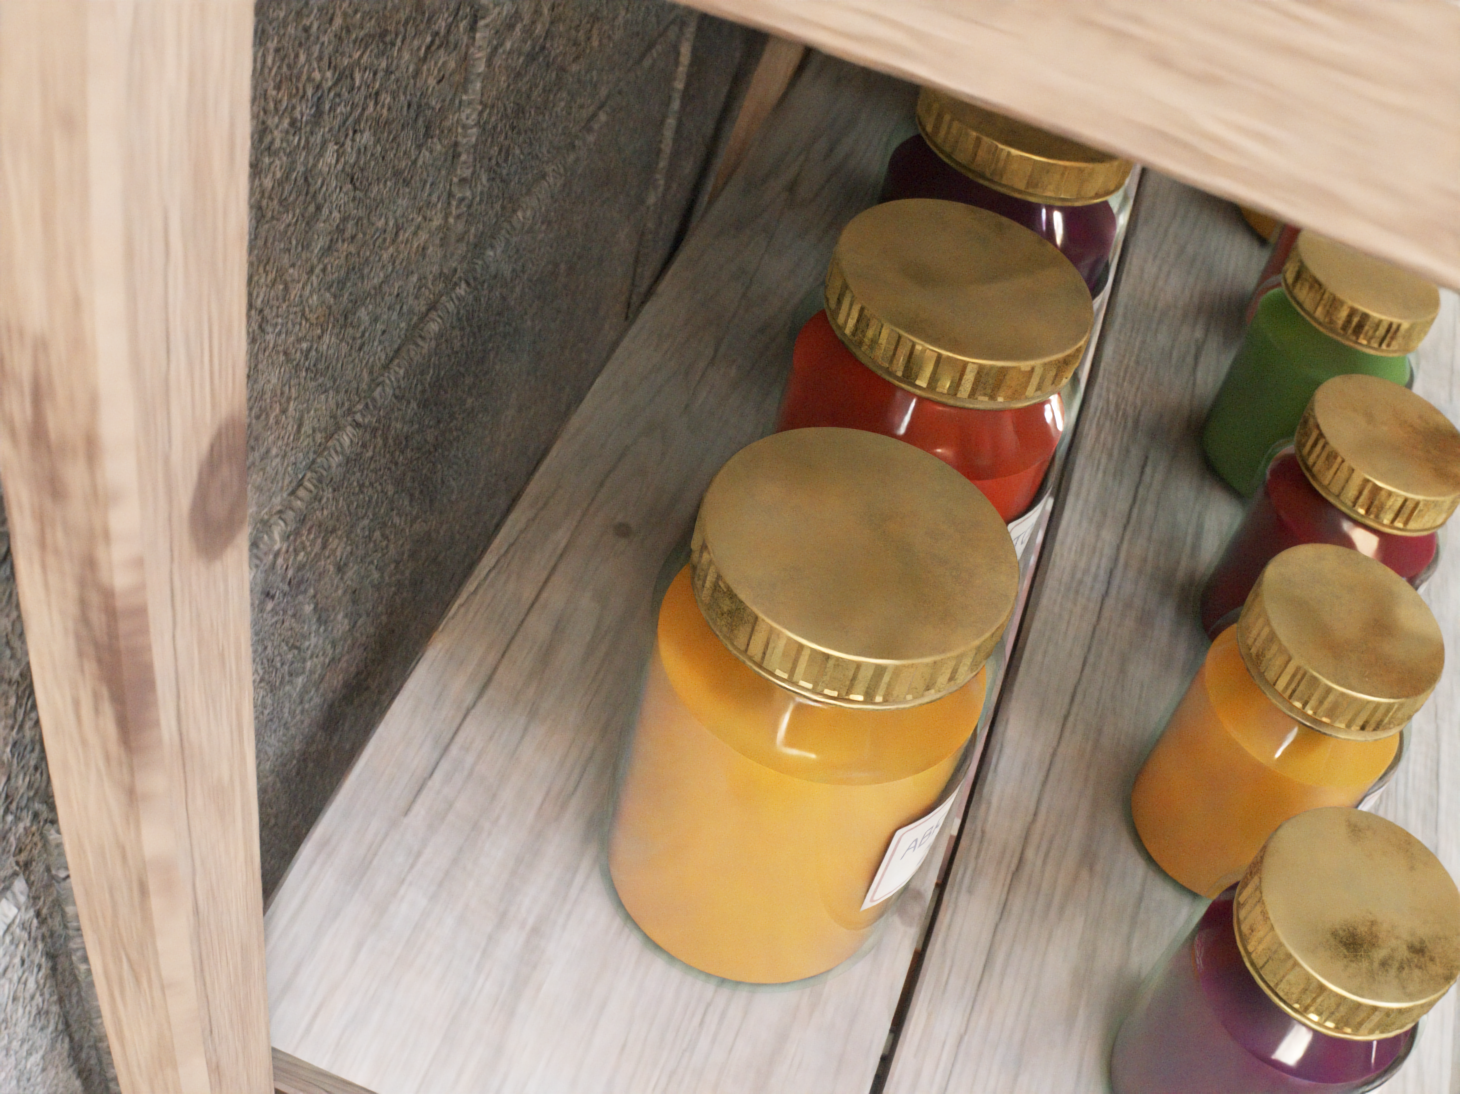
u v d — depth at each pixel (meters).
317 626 0.567
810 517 0.434
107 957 0.368
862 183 0.820
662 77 0.754
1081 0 0.200
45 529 0.268
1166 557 0.679
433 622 0.720
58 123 0.210
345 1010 0.478
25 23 0.200
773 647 0.410
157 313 0.243
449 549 0.703
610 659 0.587
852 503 0.440
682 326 0.717
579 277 0.748
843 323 0.513
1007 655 1.052
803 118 0.851
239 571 0.316
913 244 0.526
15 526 0.270
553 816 0.539
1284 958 0.421
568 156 0.660
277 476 0.480
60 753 0.314
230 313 0.269
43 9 0.198
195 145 0.234
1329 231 0.210
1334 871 0.440
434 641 0.577
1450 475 0.572
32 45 0.202
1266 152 0.206
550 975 0.500
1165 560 0.677
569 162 0.660
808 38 0.216
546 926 0.511
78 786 0.320
